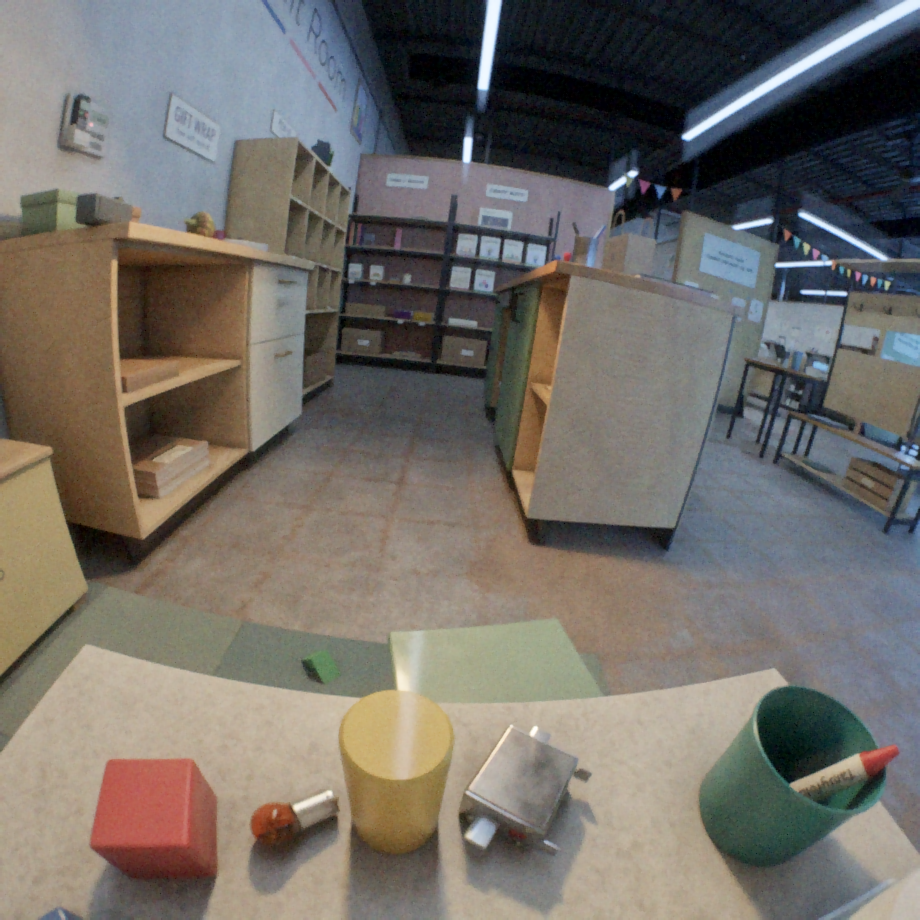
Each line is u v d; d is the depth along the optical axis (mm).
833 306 6341
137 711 178
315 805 149
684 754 207
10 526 526
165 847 94
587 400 1228
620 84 3577
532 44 3242
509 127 5529
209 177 1513
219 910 98
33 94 540
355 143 3527
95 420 780
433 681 494
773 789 126
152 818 102
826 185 4371
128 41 749
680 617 1072
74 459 811
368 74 3504
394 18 2921
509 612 1047
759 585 1245
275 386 1711
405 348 4594
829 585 1251
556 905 124
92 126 771
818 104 2077
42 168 674
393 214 4064
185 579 934
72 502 853
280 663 763
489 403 2809
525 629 612
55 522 652
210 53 1159
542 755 183
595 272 1096
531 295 1583
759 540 1580
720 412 4952
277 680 720
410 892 126
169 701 193
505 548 1349
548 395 1371
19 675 499
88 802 118
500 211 3895
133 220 926
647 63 3179
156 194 1206
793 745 176
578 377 1202
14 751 119
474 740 216
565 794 184
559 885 134
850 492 2108
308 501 1456
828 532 1722
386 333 4525
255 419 1546
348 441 2106
